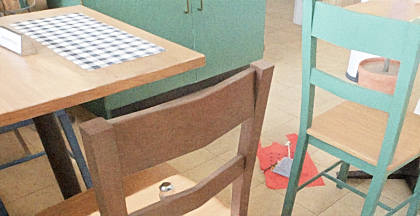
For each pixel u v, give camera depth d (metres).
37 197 1.721
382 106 1.025
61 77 0.874
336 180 1.547
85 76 0.882
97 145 0.474
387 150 1.090
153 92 2.316
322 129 1.295
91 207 0.965
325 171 1.595
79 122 2.268
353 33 0.957
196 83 2.605
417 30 0.850
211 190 0.719
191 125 0.568
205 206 0.974
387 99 1.007
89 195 1.003
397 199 1.743
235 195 0.860
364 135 1.266
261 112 0.706
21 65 0.924
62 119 1.484
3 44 1.008
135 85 0.906
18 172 1.866
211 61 2.514
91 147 0.475
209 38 2.415
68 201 0.983
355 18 0.936
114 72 0.905
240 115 0.657
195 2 2.229
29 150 2.021
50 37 1.089
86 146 0.486
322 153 2.041
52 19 1.228
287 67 3.013
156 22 2.114
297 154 1.371
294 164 1.399
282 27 3.855
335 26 0.993
